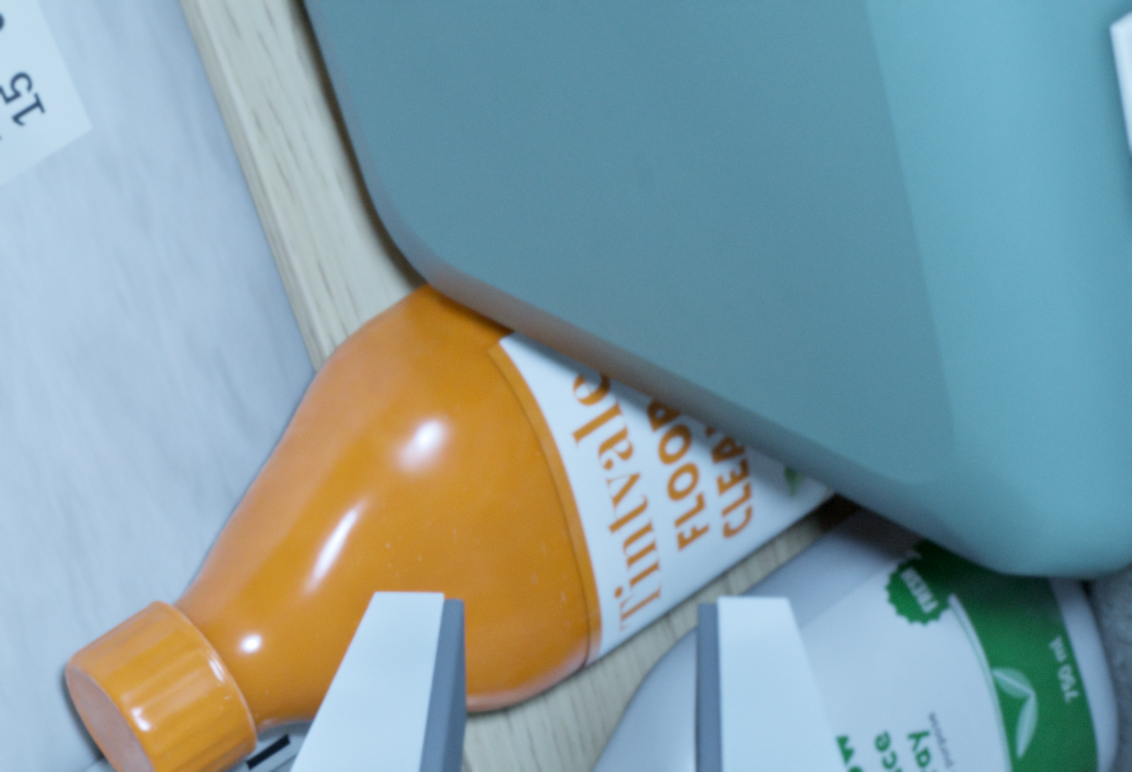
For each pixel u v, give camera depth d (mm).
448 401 592
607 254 475
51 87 630
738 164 422
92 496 678
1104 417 396
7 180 634
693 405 483
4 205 639
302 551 598
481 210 507
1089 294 384
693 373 471
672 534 625
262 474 615
